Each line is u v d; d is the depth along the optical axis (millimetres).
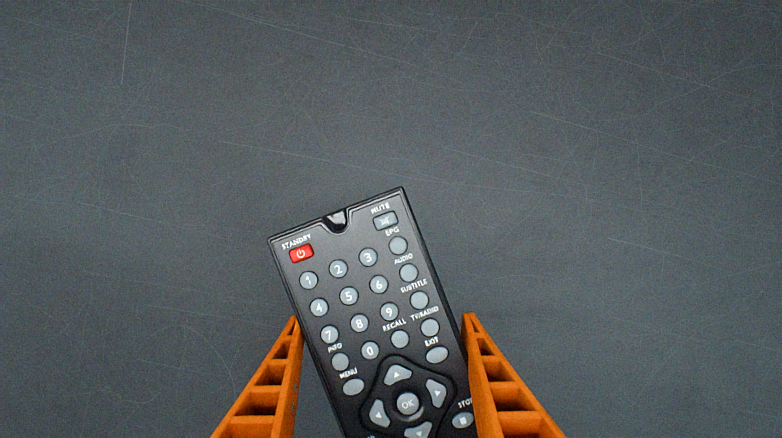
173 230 398
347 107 395
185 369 399
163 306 399
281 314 398
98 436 400
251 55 396
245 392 165
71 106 397
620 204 395
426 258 192
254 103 396
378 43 395
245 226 397
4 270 399
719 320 395
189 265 398
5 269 399
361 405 193
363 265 192
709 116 393
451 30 394
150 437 400
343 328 192
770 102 393
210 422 399
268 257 397
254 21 395
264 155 396
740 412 396
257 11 395
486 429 161
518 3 393
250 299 398
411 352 192
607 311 396
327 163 396
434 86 395
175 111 397
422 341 192
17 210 399
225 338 398
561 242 395
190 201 397
